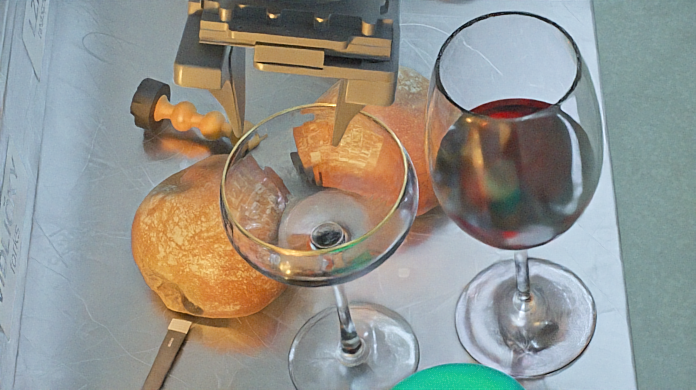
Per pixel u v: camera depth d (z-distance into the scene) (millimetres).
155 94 1171
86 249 1145
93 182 1176
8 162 1115
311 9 783
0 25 1134
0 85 1111
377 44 778
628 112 2225
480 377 925
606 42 2294
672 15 2307
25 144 1159
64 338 1108
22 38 1171
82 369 1094
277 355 1084
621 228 2128
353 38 778
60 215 1163
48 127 1207
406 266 1111
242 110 883
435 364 1069
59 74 1233
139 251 1096
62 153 1193
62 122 1208
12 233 1112
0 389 1063
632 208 2142
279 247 913
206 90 1210
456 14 1225
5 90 1123
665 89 2240
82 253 1144
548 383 1053
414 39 1216
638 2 2326
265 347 1088
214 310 1086
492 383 921
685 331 2038
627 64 2269
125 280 1128
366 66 779
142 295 1120
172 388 1079
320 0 789
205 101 1205
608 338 1066
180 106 1173
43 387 1089
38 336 1111
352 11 785
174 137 1190
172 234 1076
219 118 1169
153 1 1263
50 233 1156
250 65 1219
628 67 2266
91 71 1231
